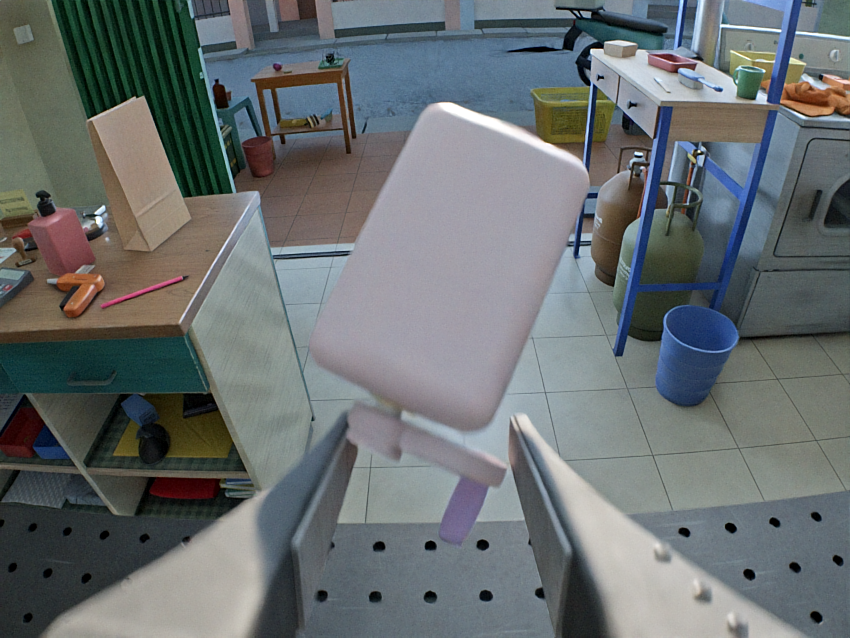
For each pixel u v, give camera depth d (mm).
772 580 433
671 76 1618
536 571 468
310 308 2353
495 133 115
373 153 3843
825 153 1509
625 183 2094
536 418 1777
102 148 964
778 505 494
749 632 57
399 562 484
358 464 1670
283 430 1429
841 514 474
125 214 1057
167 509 1454
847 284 1822
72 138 2257
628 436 1687
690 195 2289
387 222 111
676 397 1757
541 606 441
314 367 2044
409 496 1566
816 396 1745
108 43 2059
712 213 2098
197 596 65
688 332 1816
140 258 1066
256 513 89
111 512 1446
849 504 482
